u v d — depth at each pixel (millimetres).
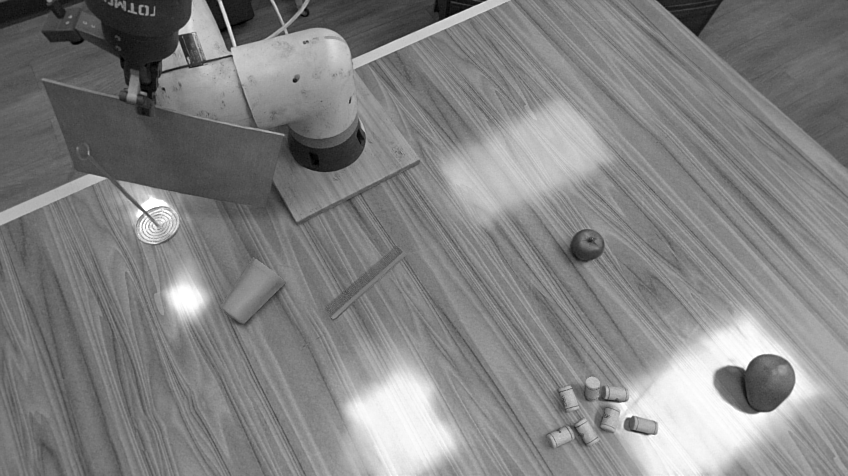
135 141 719
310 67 772
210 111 761
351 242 930
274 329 858
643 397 826
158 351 838
